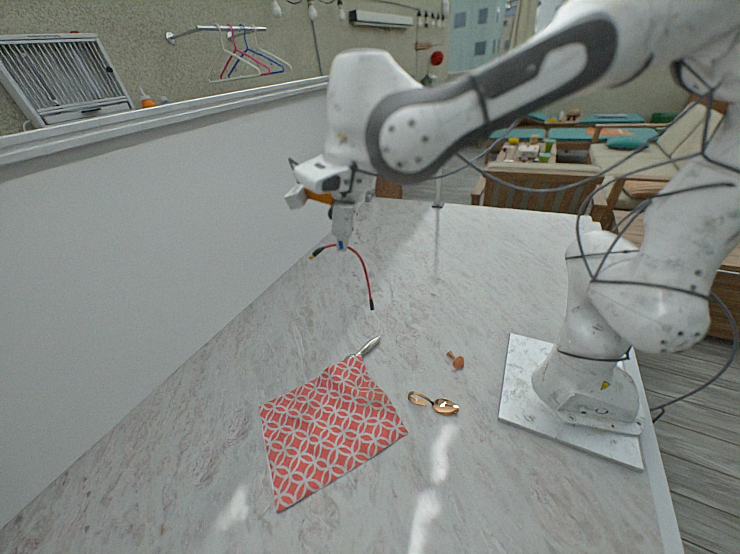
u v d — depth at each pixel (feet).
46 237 1.846
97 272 2.127
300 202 1.448
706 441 3.714
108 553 1.733
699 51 0.932
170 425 2.379
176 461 2.140
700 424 3.882
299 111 3.673
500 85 0.876
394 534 1.672
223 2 4.978
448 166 13.917
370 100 1.176
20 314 1.803
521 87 0.876
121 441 2.310
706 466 3.502
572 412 2.024
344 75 1.132
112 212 2.140
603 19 0.794
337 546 1.656
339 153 1.302
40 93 3.346
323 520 1.762
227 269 3.162
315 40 7.036
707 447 3.659
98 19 3.658
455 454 1.975
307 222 4.256
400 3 10.247
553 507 1.684
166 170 2.419
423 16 12.122
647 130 11.164
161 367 2.702
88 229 2.033
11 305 1.760
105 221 2.112
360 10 8.349
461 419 2.159
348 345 2.857
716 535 3.008
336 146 1.300
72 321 2.047
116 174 2.117
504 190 6.090
